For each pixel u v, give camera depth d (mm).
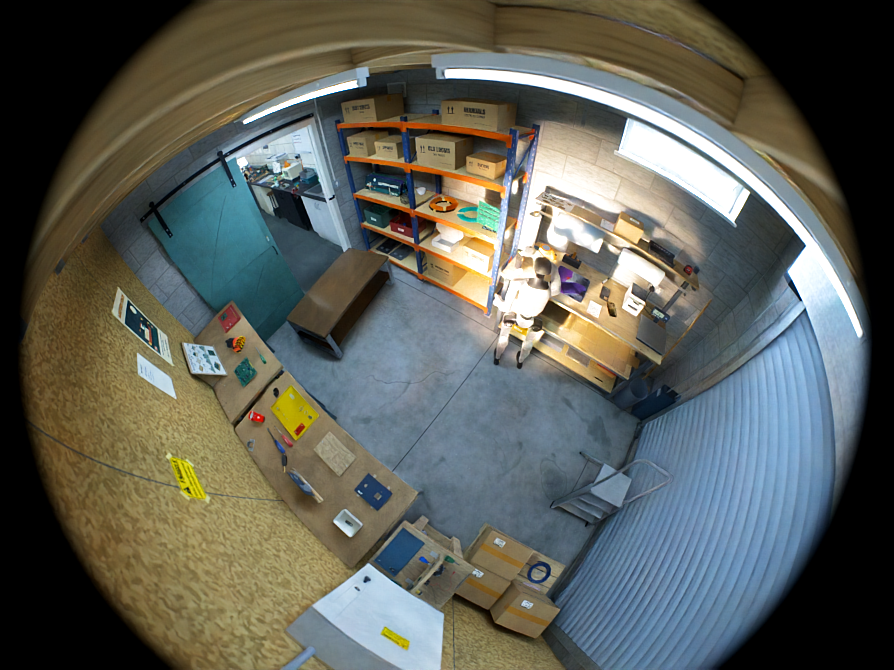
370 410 2359
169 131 241
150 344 911
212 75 83
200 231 1483
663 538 882
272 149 3591
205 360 1480
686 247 1327
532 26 233
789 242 530
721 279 1222
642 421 2086
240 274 2075
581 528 1692
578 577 1322
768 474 402
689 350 1838
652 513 1150
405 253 3318
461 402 2390
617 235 1524
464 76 445
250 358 1642
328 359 2658
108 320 530
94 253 468
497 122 1274
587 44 215
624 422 2183
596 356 2033
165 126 219
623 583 873
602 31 169
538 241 2293
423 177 2497
